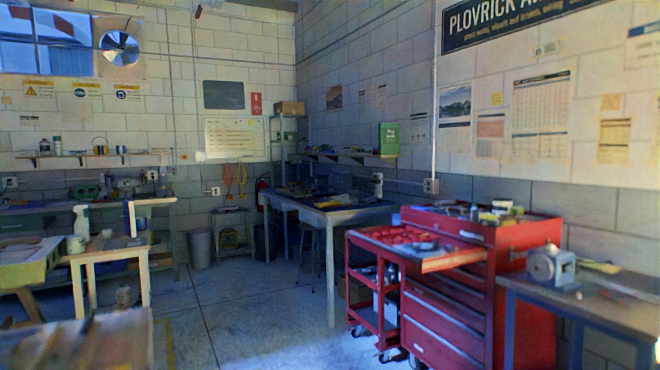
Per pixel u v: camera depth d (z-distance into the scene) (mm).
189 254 4521
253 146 4732
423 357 2119
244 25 4550
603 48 1630
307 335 2732
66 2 3762
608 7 1603
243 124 4648
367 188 3475
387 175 3165
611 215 1645
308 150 4203
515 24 1990
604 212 1669
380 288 2243
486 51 2172
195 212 4503
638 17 1510
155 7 4095
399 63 2910
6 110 3636
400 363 2366
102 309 2686
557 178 1846
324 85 4151
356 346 2571
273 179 4881
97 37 3964
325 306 3211
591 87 1680
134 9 4024
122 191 3819
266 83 4740
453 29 2382
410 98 2817
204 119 4432
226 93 4529
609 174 1640
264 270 4169
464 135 2355
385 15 3030
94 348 994
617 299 1275
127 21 4070
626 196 1589
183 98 4322
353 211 2776
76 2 3796
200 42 4346
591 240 1727
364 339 2660
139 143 4164
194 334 2787
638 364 1134
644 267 1551
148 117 4180
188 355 2510
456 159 2439
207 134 4468
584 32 1692
